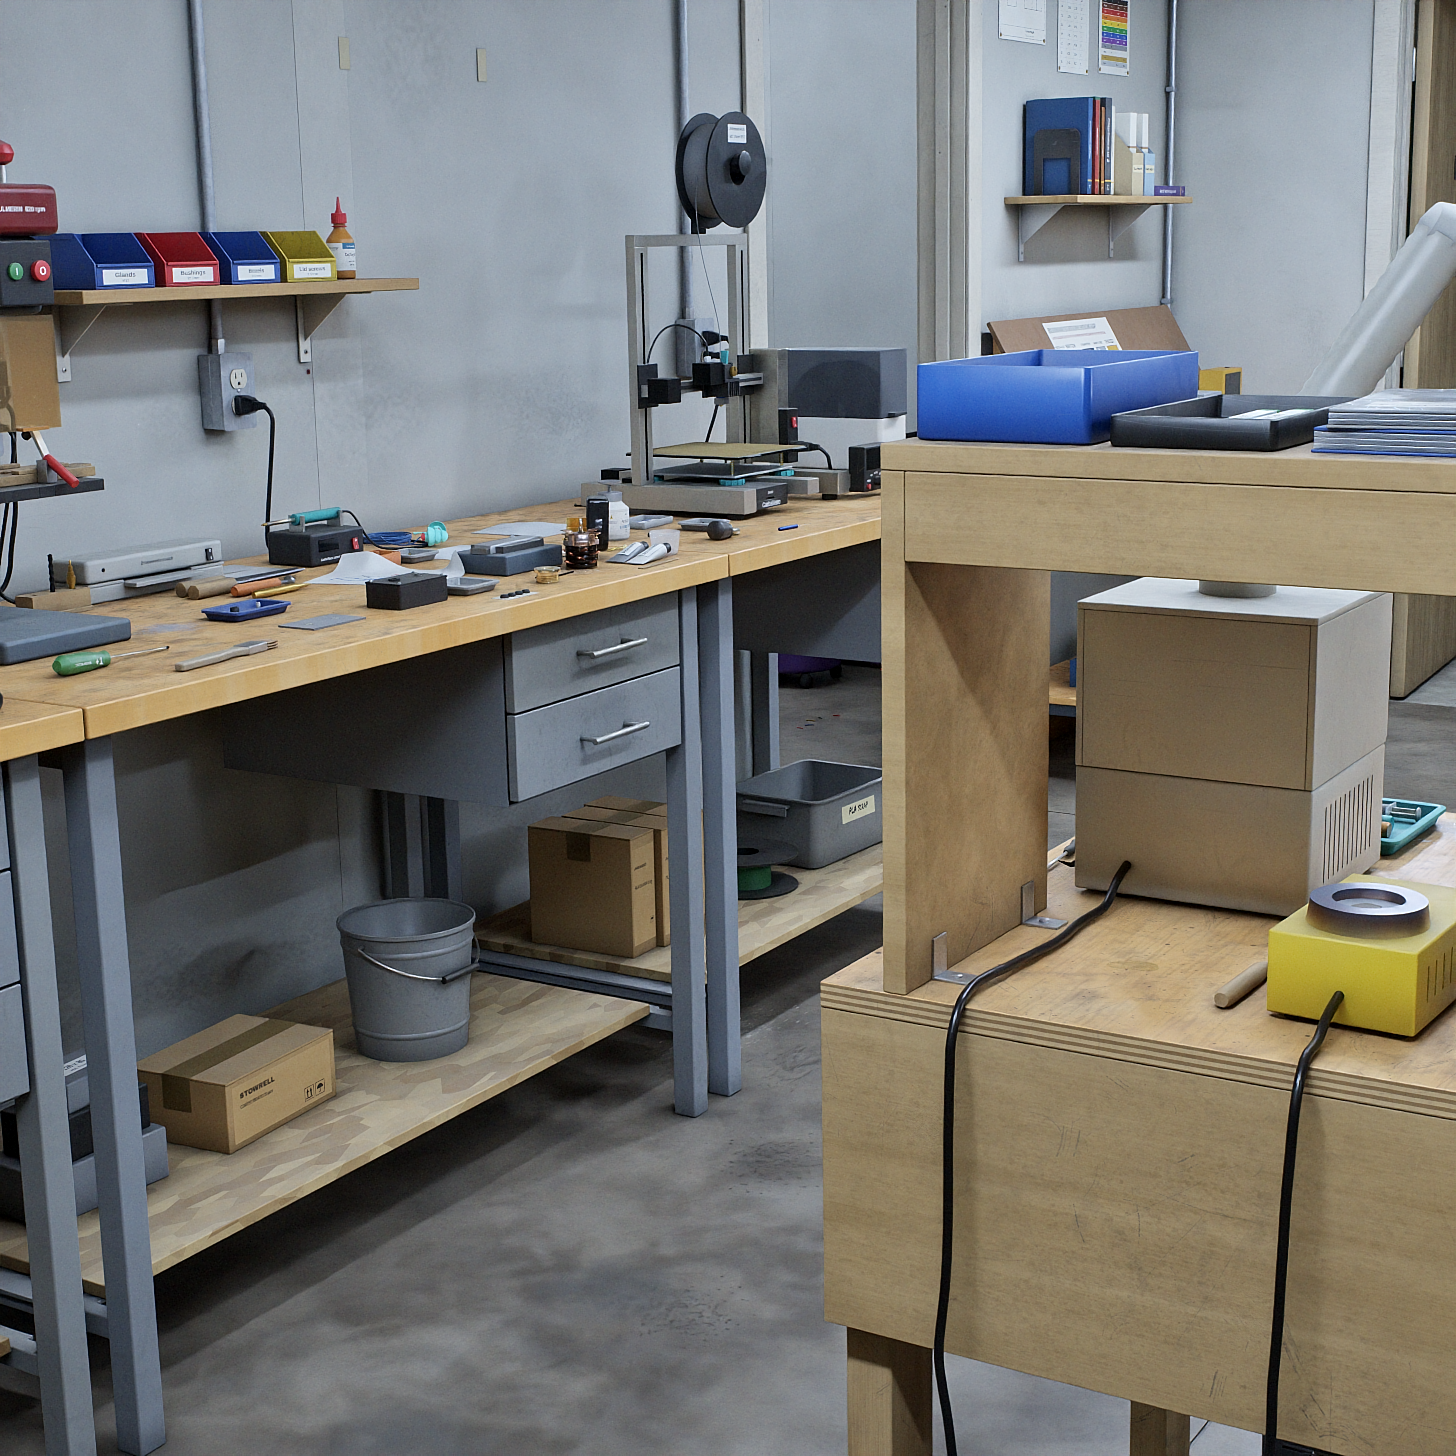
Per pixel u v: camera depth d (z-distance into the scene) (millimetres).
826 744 6319
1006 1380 2804
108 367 3295
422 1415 2745
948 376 1503
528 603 3078
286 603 3014
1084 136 5737
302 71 3577
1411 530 1340
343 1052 3461
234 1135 3083
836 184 7252
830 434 4418
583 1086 3802
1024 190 5868
